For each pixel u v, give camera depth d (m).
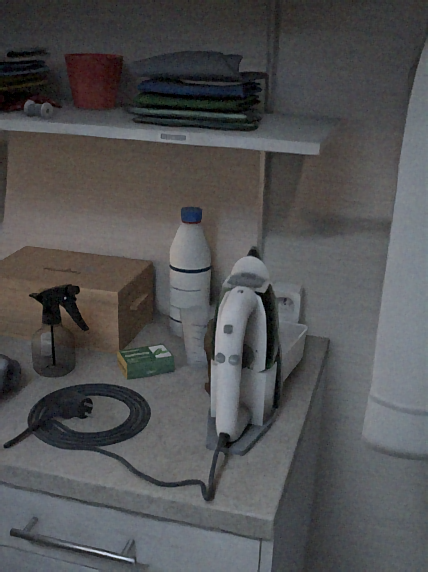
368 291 1.424
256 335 1.076
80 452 1.063
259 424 1.130
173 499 0.970
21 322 1.405
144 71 1.150
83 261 1.477
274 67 1.318
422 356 0.772
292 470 1.089
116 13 1.365
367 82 1.287
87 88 1.295
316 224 1.405
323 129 1.181
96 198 1.513
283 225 1.424
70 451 1.064
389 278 0.765
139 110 1.146
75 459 1.046
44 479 1.020
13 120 1.168
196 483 0.996
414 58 1.149
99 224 1.532
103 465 1.035
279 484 1.008
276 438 1.118
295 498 1.204
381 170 1.335
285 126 1.196
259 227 1.434
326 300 1.455
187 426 1.141
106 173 1.486
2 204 1.579
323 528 1.652
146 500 0.983
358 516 1.615
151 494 0.978
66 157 1.498
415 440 0.808
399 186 0.735
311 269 1.440
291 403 1.221
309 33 1.285
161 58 1.151
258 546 0.987
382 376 0.798
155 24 1.352
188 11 1.328
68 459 1.045
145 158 1.452
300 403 1.222
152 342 1.426
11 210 1.578
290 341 1.379
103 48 1.395
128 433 1.110
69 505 1.054
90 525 1.057
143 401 1.199
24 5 1.407
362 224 1.381
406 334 0.771
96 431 1.118
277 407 1.164
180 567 1.039
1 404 1.182
